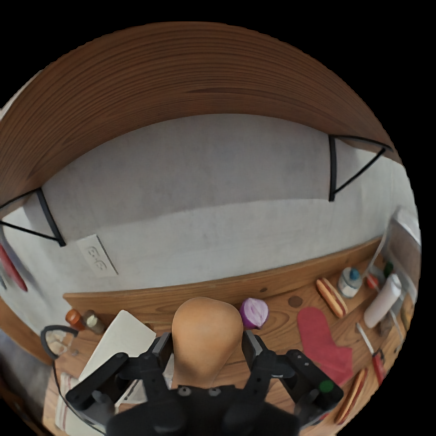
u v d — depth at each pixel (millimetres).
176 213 239
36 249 277
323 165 161
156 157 185
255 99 82
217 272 316
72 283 350
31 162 73
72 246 274
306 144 147
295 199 214
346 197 187
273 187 206
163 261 298
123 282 336
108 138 148
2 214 114
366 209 185
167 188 214
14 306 638
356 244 264
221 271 314
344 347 131
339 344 151
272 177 196
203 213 239
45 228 242
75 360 250
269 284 313
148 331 154
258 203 225
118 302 352
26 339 640
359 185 154
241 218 243
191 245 276
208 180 207
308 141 142
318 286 291
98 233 258
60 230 249
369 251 254
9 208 128
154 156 184
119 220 244
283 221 242
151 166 193
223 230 257
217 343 92
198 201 227
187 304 120
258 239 267
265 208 230
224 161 188
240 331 104
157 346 95
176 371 94
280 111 99
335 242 264
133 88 52
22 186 107
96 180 198
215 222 248
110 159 180
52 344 626
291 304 300
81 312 409
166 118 139
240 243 273
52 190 194
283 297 326
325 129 98
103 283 342
